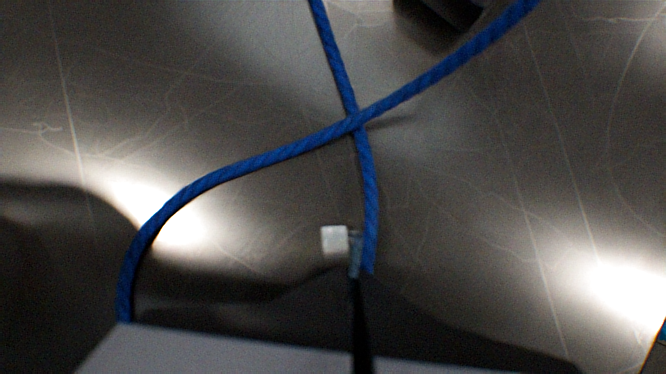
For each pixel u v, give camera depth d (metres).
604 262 0.142
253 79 0.142
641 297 0.142
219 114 0.141
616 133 0.146
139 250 0.133
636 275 0.142
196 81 0.142
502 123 0.145
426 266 0.140
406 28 0.146
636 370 0.140
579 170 0.144
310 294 0.092
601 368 0.139
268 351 0.061
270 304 0.082
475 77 0.145
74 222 0.136
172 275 0.136
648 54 0.149
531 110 0.145
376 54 0.145
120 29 0.142
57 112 0.139
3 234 0.135
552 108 0.146
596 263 0.142
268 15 0.144
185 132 0.140
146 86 0.141
